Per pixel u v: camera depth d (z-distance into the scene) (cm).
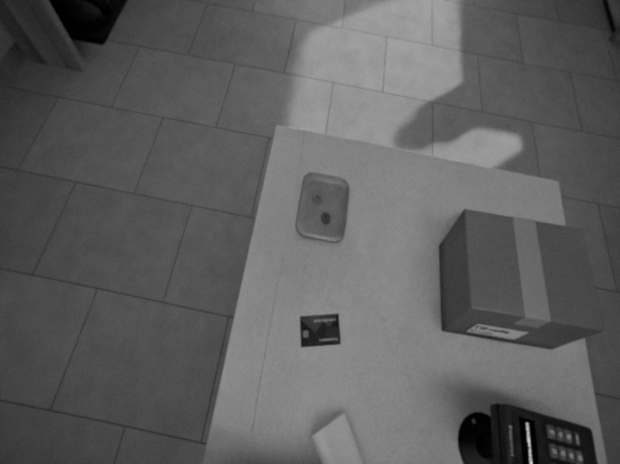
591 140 198.8
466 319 67.6
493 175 92.5
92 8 200.8
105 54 202.4
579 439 53.8
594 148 196.6
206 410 134.9
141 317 146.8
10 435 128.2
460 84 209.6
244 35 214.9
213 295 152.2
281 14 224.2
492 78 213.2
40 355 139.0
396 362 72.8
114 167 173.9
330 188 87.5
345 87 203.1
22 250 154.9
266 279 78.0
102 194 167.8
